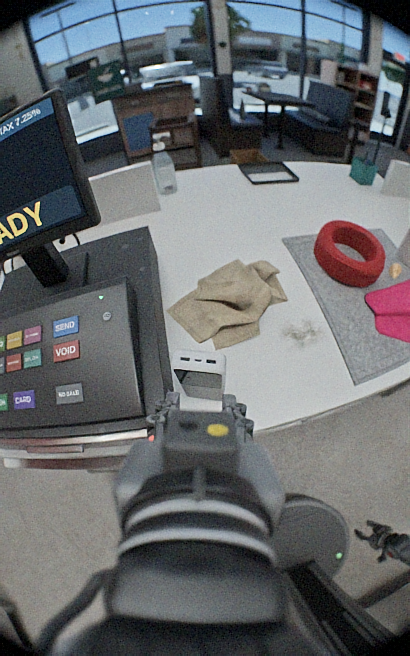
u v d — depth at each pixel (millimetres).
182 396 445
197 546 59
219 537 61
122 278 379
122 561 51
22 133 189
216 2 1071
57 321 359
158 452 117
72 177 258
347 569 743
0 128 170
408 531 759
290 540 719
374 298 493
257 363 462
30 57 1209
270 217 661
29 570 792
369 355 440
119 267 464
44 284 439
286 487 1041
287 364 455
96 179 569
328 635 202
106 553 912
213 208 698
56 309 368
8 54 961
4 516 970
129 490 88
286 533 737
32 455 401
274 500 87
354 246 570
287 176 773
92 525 993
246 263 580
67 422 317
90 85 1116
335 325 479
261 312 485
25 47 1008
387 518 844
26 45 985
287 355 464
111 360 340
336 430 1143
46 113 182
